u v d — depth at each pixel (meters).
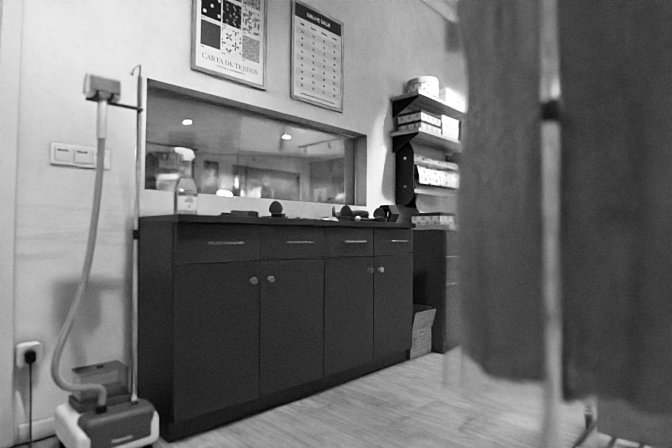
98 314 1.835
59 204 1.733
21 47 1.640
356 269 2.379
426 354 2.932
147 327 1.806
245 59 2.378
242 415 1.897
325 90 2.823
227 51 2.296
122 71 1.914
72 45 1.769
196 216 1.677
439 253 2.975
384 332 2.553
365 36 3.133
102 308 1.847
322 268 2.193
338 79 2.913
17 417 1.618
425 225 3.060
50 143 1.709
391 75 3.354
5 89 1.594
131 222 1.939
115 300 1.886
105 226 1.860
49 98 1.709
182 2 2.121
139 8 1.969
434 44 3.818
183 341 1.655
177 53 2.102
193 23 2.148
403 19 3.480
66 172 1.753
